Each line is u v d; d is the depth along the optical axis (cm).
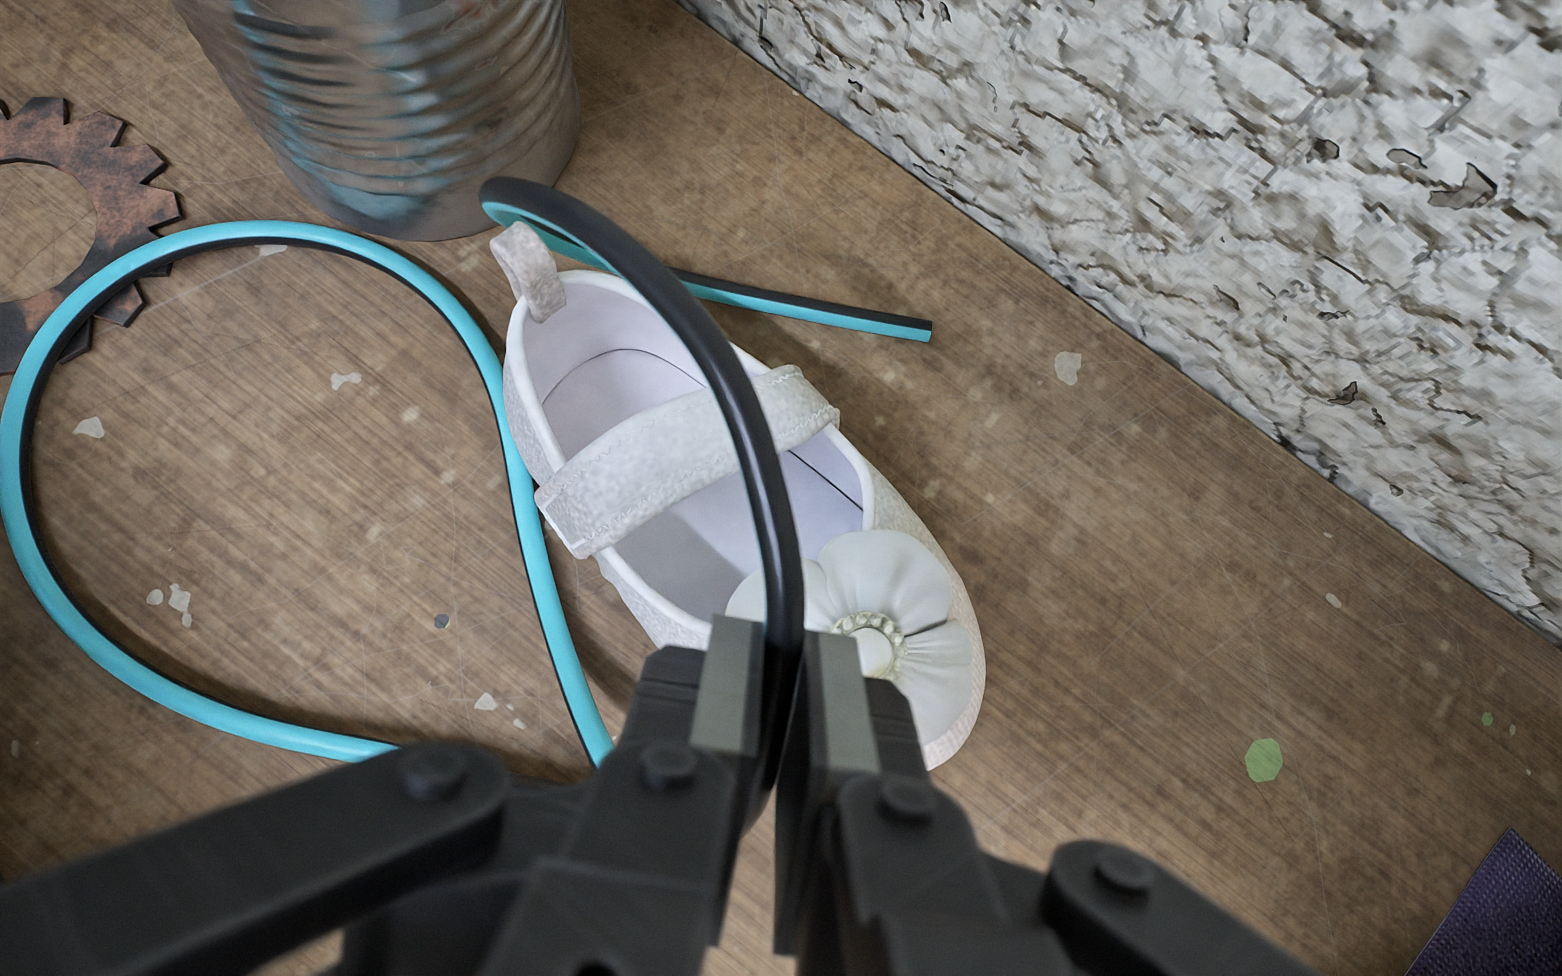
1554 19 13.5
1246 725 21.3
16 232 21.0
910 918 6.6
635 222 22.9
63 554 19.3
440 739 19.2
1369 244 18.0
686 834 7.8
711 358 12.0
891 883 7.7
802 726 11.0
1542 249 16.1
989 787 20.2
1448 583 22.8
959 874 8.0
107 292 20.3
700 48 24.4
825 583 17.4
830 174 23.9
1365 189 17.4
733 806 9.5
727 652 11.5
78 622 18.5
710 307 22.5
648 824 7.9
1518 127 14.9
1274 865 20.5
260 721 18.3
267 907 6.3
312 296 21.4
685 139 23.7
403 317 21.5
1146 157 19.9
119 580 19.3
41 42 22.3
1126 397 23.2
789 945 10.0
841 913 7.9
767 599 12.0
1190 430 23.1
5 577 19.0
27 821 17.9
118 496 19.7
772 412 17.3
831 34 22.9
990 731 20.5
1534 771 21.8
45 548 19.0
